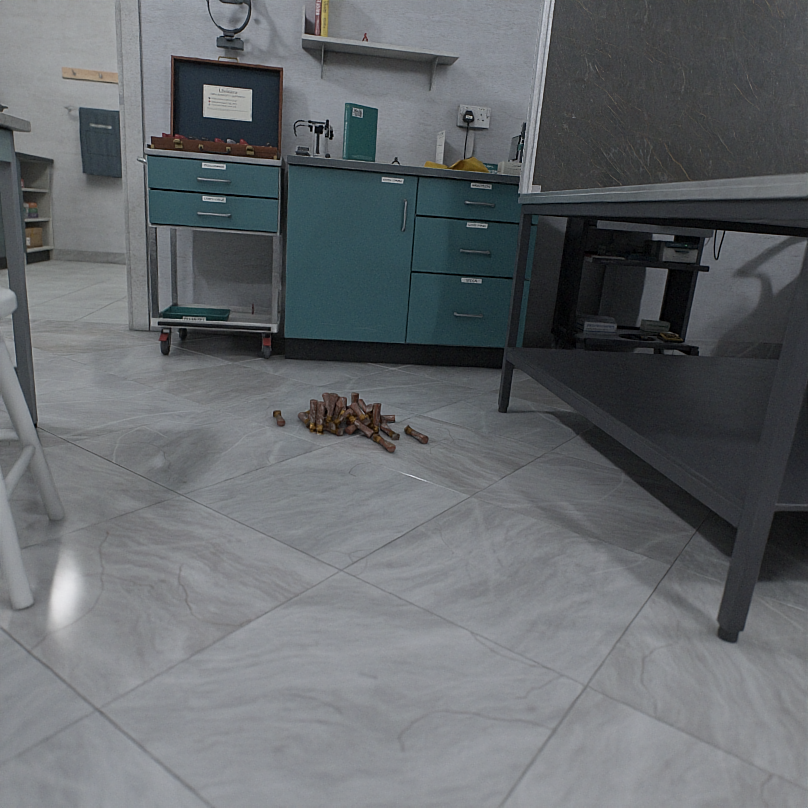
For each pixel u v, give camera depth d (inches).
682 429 54.37
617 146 81.43
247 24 108.59
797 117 83.80
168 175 96.89
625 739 32.70
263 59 113.10
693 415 58.98
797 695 36.91
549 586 46.13
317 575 45.21
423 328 108.29
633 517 58.48
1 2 210.98
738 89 81.65
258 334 125.87
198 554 46.68
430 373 106.99
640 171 82.76
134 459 62.57
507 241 106.11
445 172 100.78
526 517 56.79
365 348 110.41
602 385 67.78
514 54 118.52
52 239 231.71
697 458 47.44
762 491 38.30
